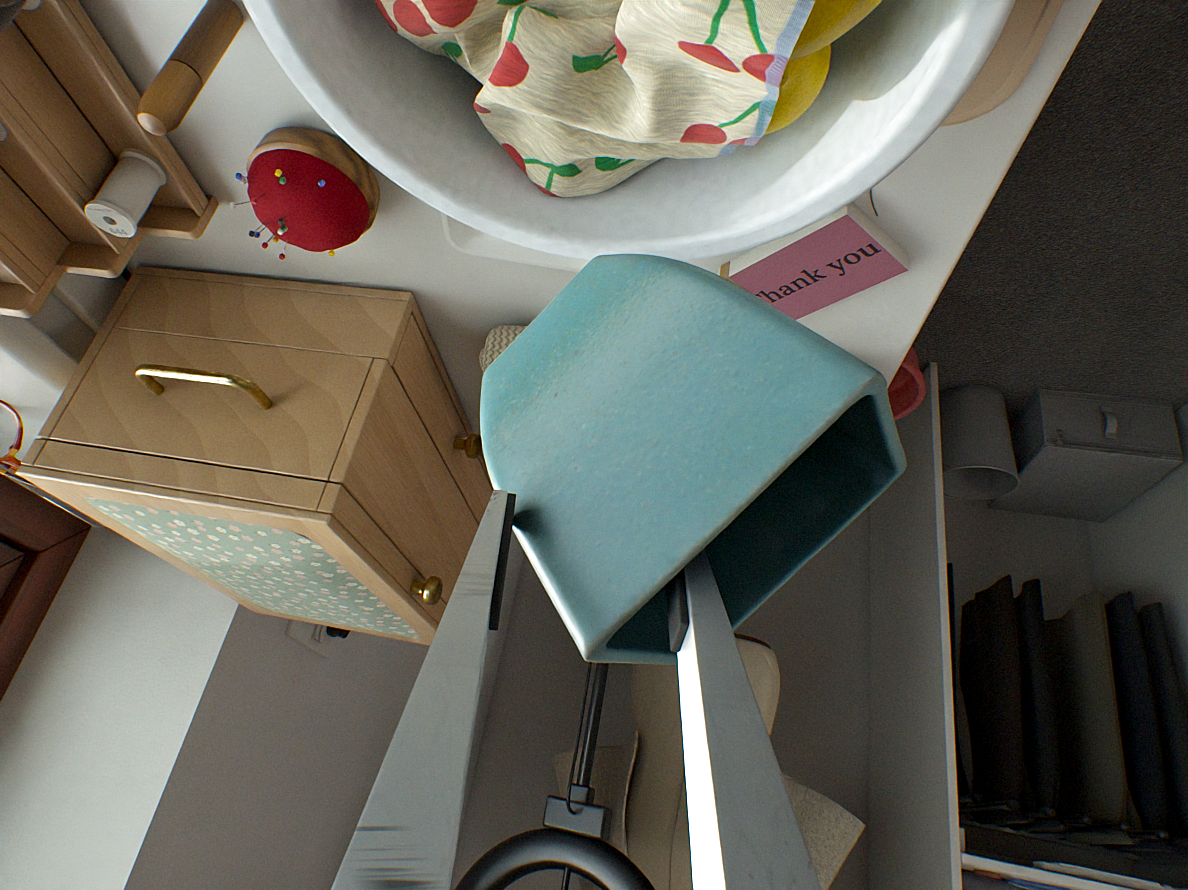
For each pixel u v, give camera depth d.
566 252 0.334
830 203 0.280
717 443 0.163
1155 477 1.899
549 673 2.216
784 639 2.204
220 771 0.847
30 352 0.512
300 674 1.007
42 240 0.453
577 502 0.176
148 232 0.479
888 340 0.477
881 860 1.814
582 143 0.292
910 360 1.512
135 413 0.501
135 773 0.762
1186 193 1.377
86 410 0.506
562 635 2.268
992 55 0.305
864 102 0.267
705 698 0.139
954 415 1.973
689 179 0.325
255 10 0.257
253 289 0.545
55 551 0.853
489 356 0.515
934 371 1.932
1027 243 1.549
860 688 2.120
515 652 2.255
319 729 1.086
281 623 0.940
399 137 0.308
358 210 0.425
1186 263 1.513
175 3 0.364
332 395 0.491
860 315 0.462
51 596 0.855
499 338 0.514
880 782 1.900
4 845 0.739
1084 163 1.365
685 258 0.322
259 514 0.456
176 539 0.532
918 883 1.560
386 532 0.534
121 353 0.528
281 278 0.553
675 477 0.165
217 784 0.845
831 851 1.548
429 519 0.617
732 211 0.307
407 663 1.426
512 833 2.020
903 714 1.792
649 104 0.256
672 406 0.172
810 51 0.218
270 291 0.542
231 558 0.544
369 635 1.225
